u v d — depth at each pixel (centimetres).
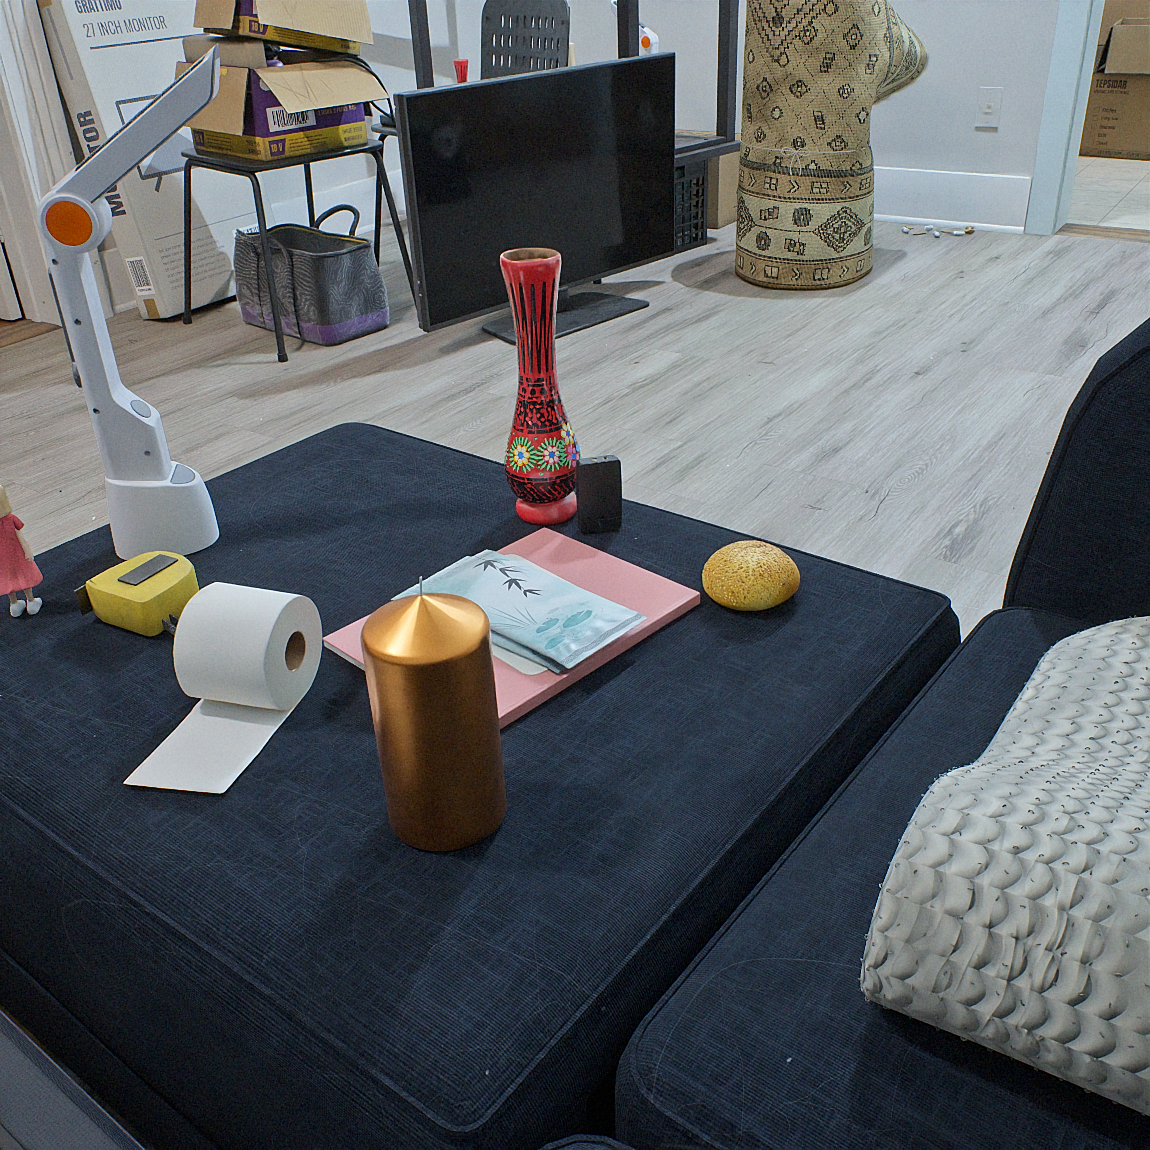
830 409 237.1
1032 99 340.3
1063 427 84.6
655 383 254.5
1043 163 344.7
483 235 270.2
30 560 87.5
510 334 285.4
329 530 100.2
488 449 226.3
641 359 268.8
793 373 256.5
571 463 96.9
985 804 52.6
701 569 91.6
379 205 318.1
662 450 222.4
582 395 250.0
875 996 52.6
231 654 73.3
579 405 244.9
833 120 287.5
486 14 316.2
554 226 285.1
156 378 271.2
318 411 248.1
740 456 218.4
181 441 236.4
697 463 216.4
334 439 118.9
